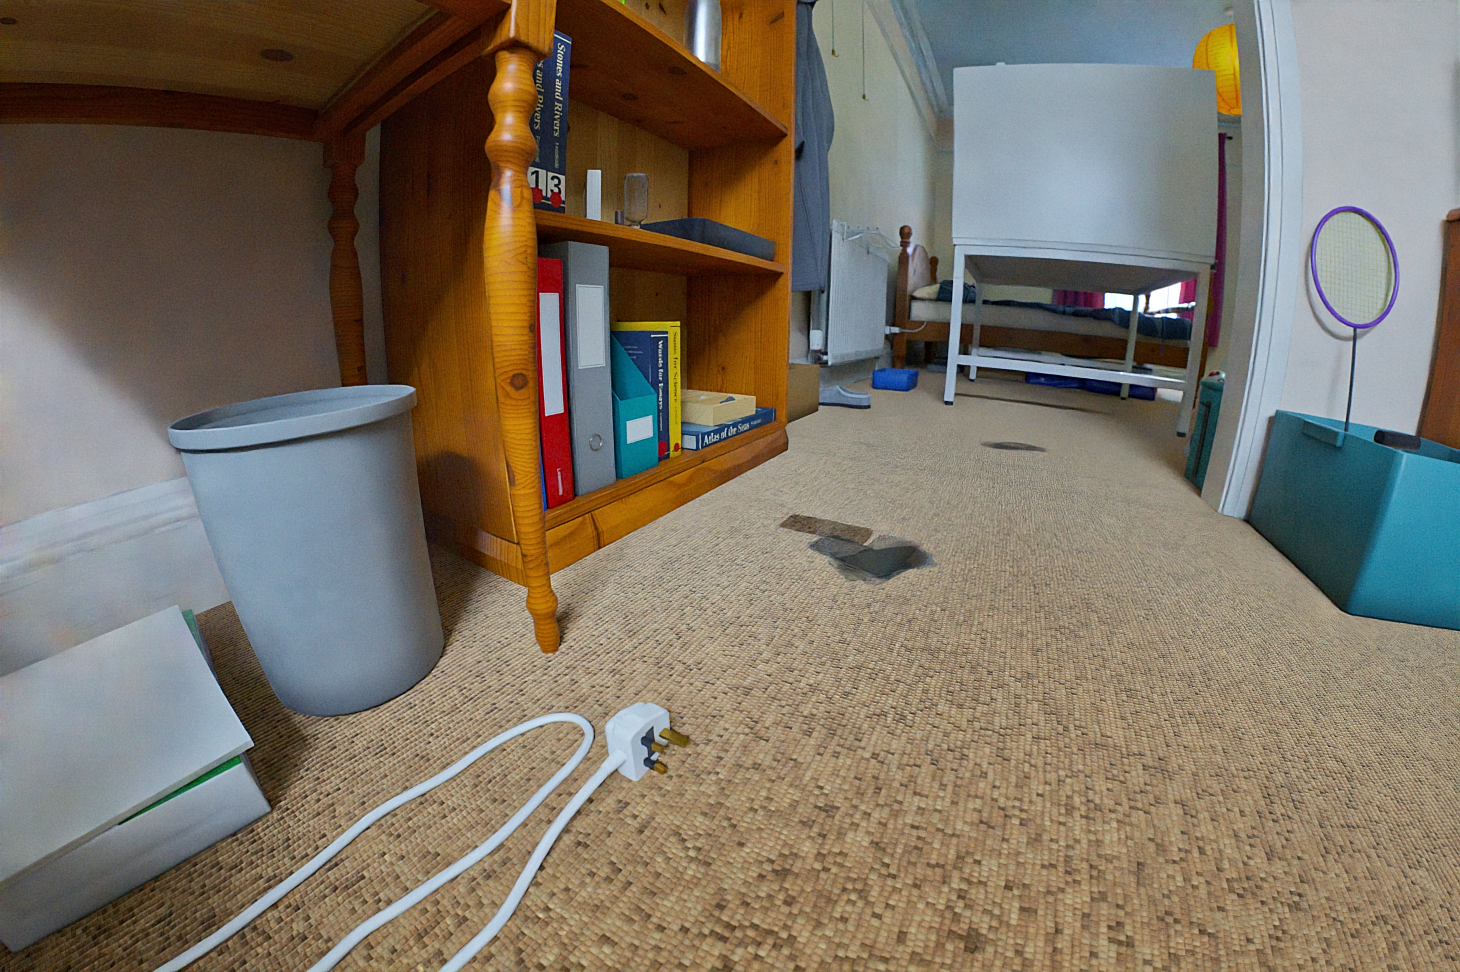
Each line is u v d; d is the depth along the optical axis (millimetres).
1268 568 595
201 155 367
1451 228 439
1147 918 193
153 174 326
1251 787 259
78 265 279
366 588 341
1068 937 196
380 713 353
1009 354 2974
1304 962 130
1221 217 3512
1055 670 435
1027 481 1040
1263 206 666
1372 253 556
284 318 511
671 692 421
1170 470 1153
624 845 272
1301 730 296
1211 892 195
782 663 465
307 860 213
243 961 140
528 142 334
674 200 1155
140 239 333
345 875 212
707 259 908
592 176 712
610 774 328
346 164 481
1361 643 384
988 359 1949
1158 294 4077
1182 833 241
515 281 358
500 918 208
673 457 881
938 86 4009
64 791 140
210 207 395
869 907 233
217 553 282
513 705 388
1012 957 192
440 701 380
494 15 295
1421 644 348
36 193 219
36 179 214
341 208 496
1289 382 715
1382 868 155
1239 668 394
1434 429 524
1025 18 2704
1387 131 479
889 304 3439
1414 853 150
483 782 306
